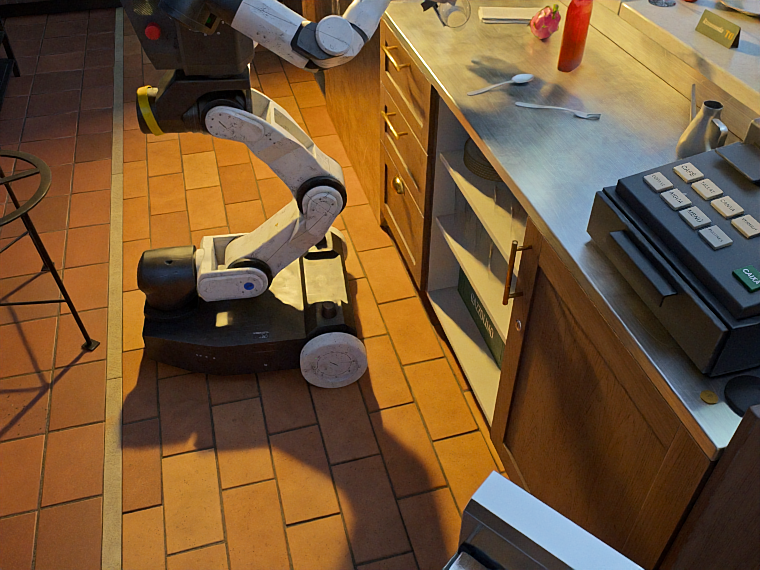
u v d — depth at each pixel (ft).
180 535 5.793
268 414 6.735
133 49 13.183
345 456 6.375
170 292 6.751
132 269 8.353
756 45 5.287
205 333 6.775
